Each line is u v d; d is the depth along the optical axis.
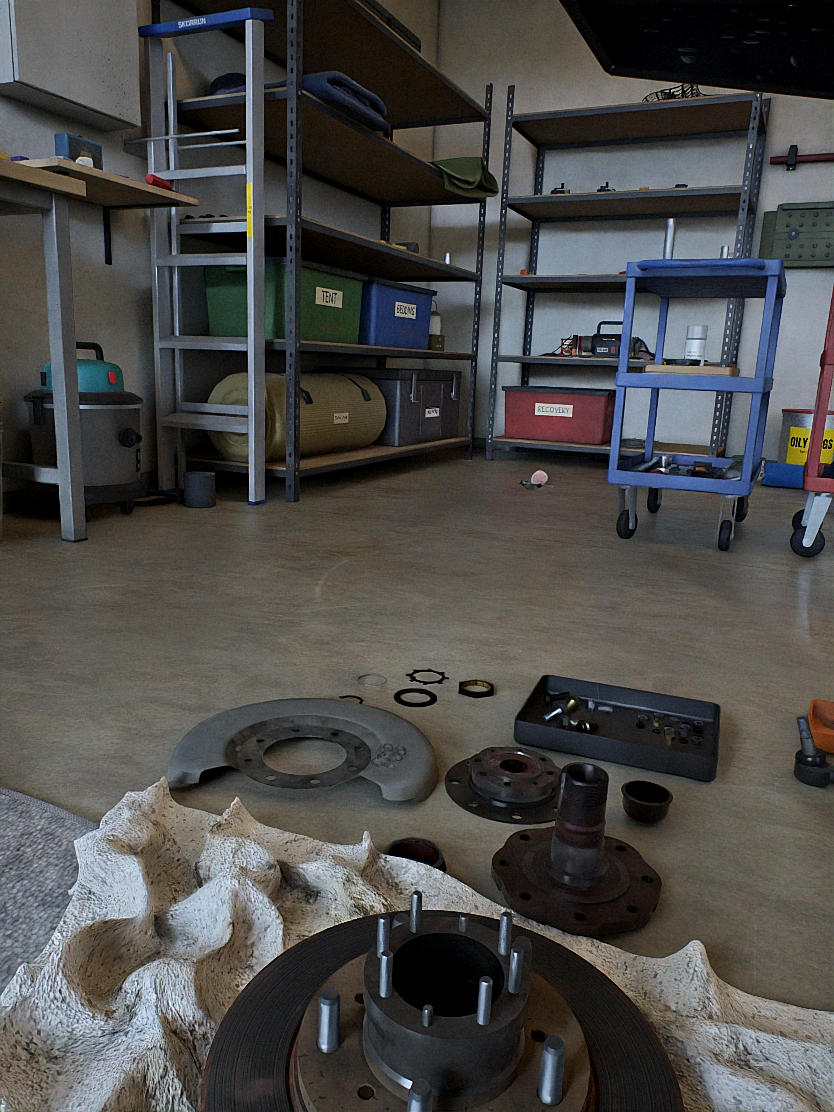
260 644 1.443
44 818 0.874
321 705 1.132
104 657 1.353
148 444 3.013
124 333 2.835
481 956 0.553
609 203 4.151
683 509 3.071
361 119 2.906
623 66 0.376
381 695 1.242
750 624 1.673
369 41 3.169
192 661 1.350
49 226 1.978
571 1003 0.595
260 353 2.713
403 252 3.397
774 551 2.389
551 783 0.951
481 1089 0.488
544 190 4.598
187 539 2.244
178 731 1.097
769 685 1.345
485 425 5.019
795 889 0.810
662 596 1.858
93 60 2.379
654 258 4.422
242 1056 0.539
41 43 2.219
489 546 2.306
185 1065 0.561
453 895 0.765
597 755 1.057
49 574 1.839
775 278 2.121
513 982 0.506
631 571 2.080
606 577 2.010
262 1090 0.514
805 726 1.017
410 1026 0.480
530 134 4.340
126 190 2.398
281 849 0.832
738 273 2.151
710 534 2.607
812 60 0.389
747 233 4.204
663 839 0.888
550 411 4.325
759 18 0.440
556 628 1.598
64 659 1.337
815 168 4.027
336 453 3.392
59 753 1.024
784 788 1.009
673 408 4.530
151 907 0.680
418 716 1.174
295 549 2.176
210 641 1.448
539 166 4.579
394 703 1.215
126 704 1.175
